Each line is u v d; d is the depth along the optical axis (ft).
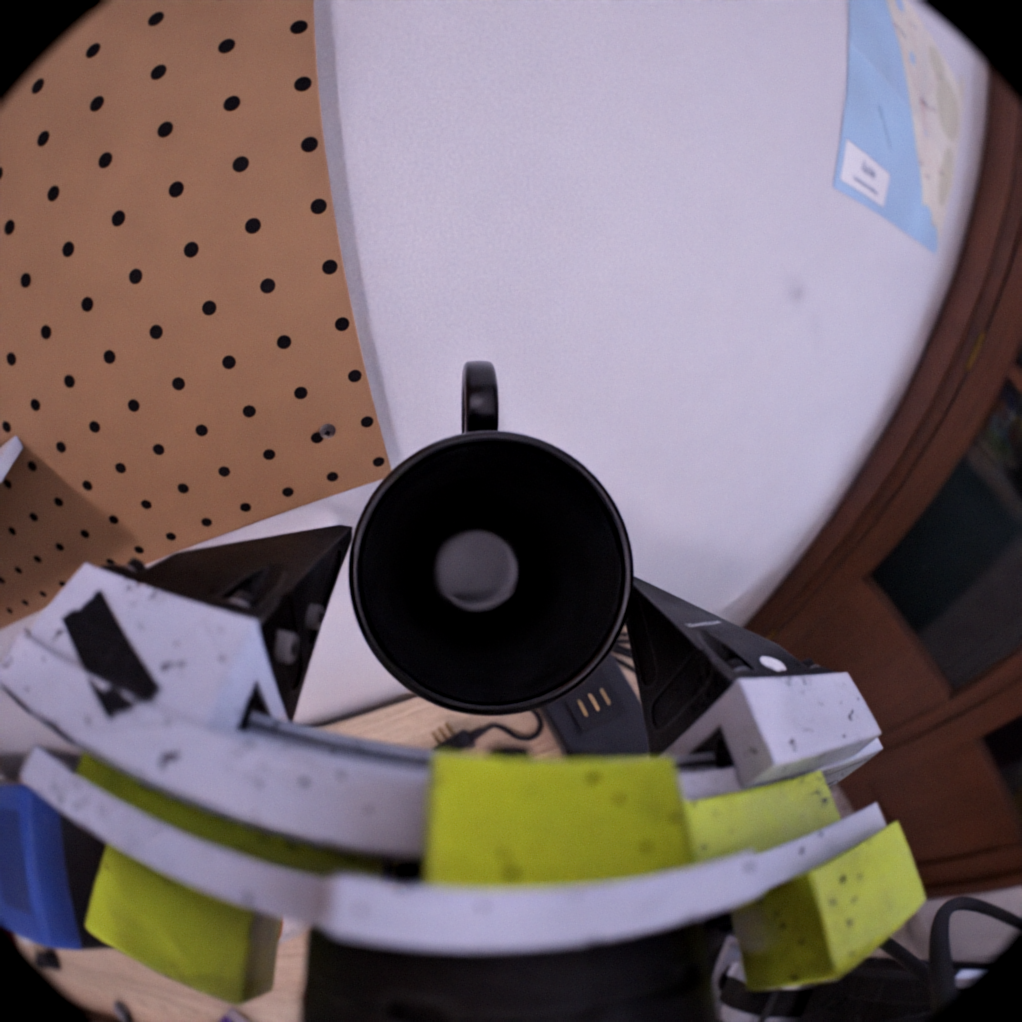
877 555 2.483
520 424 0.839
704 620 0.338
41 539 0.401
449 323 0.621
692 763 0.222
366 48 0.258
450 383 0.704
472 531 0.701
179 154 0.225
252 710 0.184
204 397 0.452
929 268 1.044
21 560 0.387
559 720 1.298
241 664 0.164
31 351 0.248
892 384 1.678
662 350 0.846
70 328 0.274
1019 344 0.925
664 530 1.471
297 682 0.264
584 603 0.473
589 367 0.804
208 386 0.445
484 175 0.461
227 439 0.512
